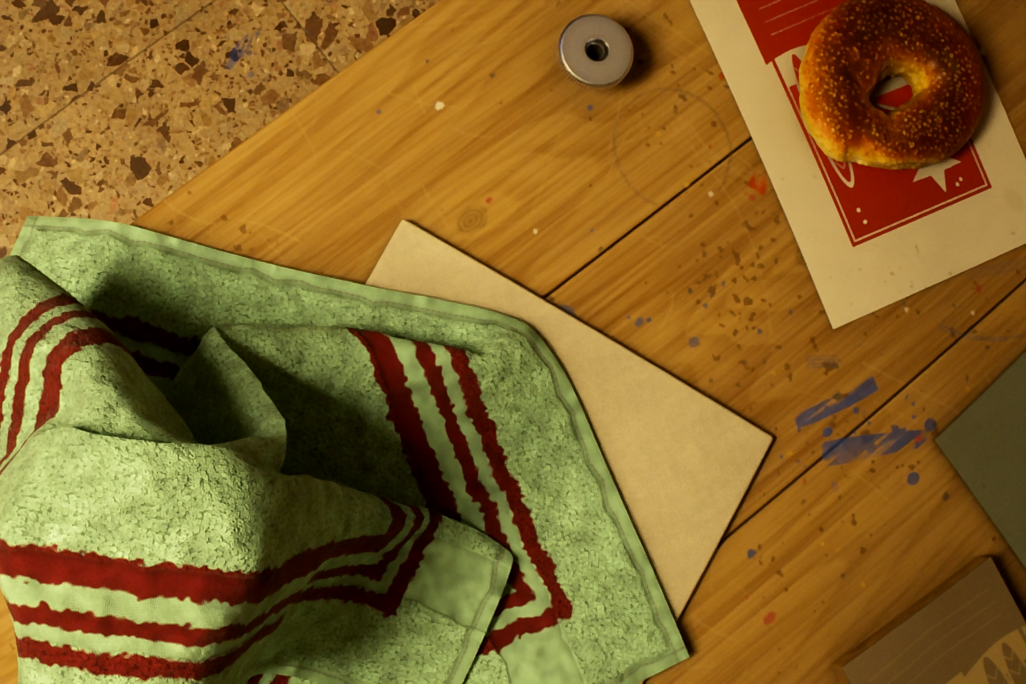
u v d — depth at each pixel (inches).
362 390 31.07
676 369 32.14
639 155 32.43
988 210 32.34
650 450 31.78
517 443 31.59
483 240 32.29
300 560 26.72
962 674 30.99
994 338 32.19
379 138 32.43
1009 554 31.88
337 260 32.26
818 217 32.31
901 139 31.48
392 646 31.11
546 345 31.92
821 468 31.99
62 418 26.00
